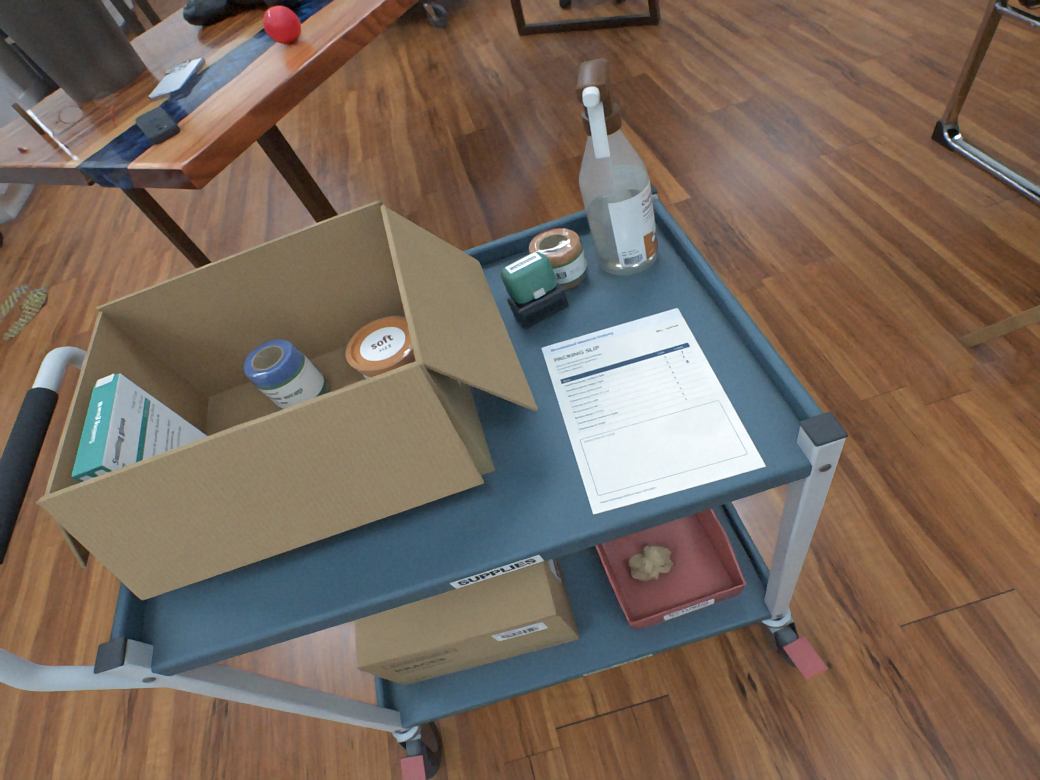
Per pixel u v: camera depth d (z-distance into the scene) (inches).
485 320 20.99
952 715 33.80
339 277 23.59
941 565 38.78
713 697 37.42
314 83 41.09
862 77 74.75
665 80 85.88
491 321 21.30
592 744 37.44
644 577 35.50
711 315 22.92
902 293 52.86
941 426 44.54
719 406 20.35
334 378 25.48
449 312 19.41
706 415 20.26
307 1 49.89
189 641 19.75
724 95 79.69
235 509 17.25
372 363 22.99
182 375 25.38
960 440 43.53
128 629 19.85
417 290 18.86
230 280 22.41
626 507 18.95
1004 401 44.49
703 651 39.21
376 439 16.79
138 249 93.65
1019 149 60.31
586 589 37.16
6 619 54.82
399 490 17.72
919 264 54.37
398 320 24.03
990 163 58.83
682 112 79.54
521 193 76.77
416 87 105.43
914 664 35.81
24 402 22.93
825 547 41.33
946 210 57.61
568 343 23.79
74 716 47.09
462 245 72.95
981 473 41.71
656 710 37.75
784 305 55.27
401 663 32.29
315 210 46.90
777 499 44.27
